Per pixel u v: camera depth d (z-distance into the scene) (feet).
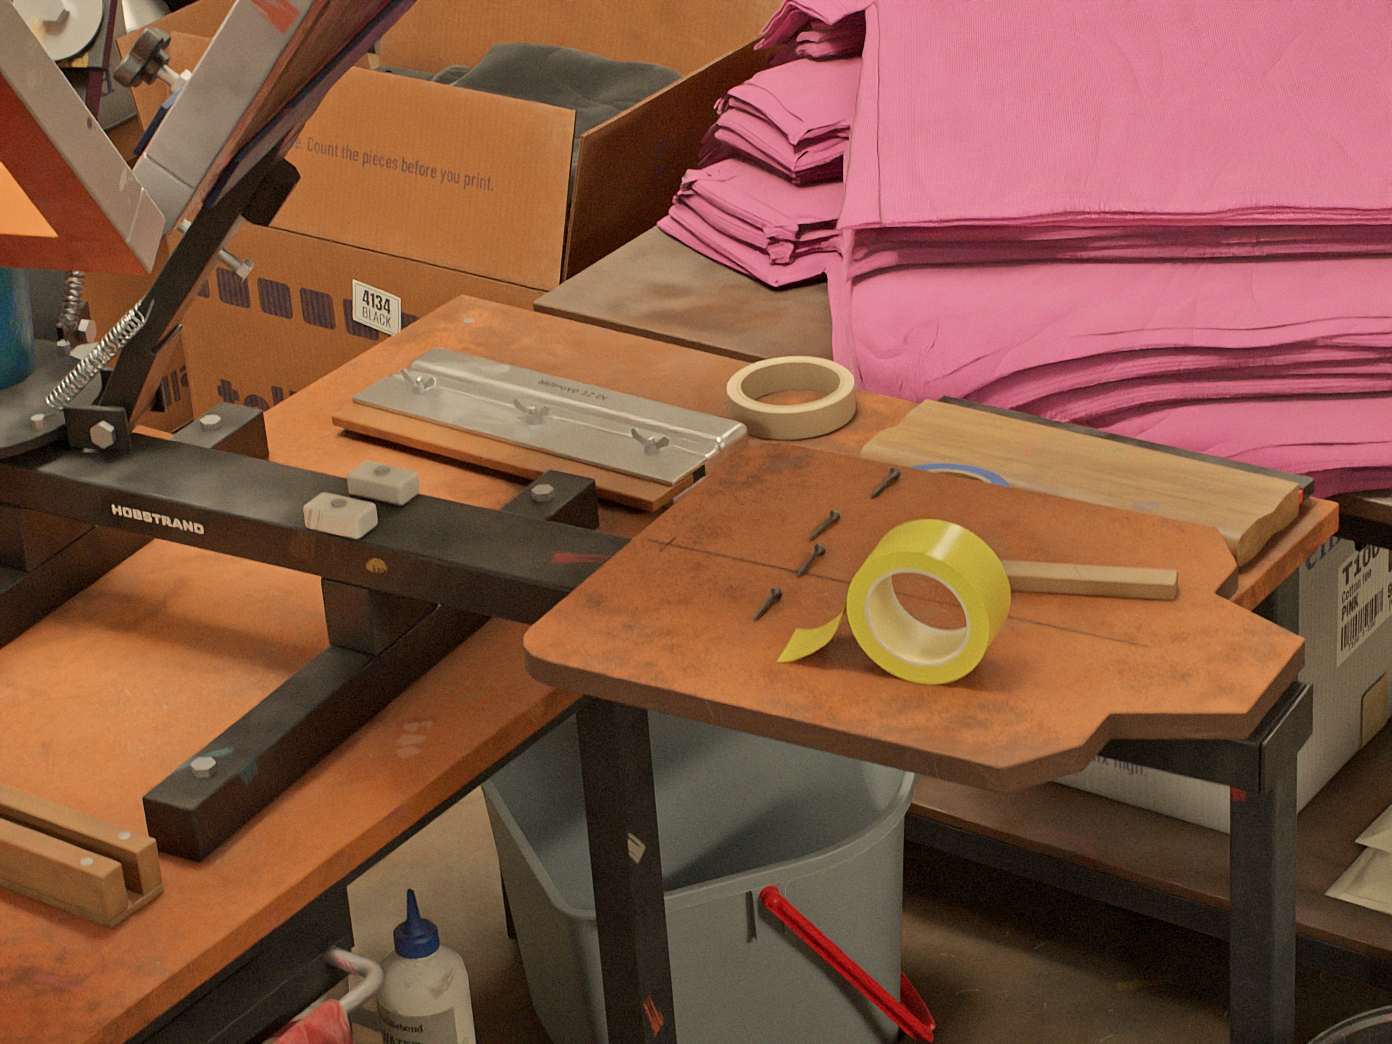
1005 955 10.292
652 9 12.419
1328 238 9.173
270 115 7.129
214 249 7.735
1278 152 9.415
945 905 10.536
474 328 9.514
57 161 6.379
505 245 11.500
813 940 9.330
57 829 7.237
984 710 6.661
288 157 11.971
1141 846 9.915
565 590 7.358
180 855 7.306
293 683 7.649
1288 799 8.636
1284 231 9.201
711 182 10.393
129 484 7.911
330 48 7.310
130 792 7.552
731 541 7.317
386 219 11.767
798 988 9.457
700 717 6.803
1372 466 8.749
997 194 9.314
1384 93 9.650
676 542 7.329
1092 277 9.211
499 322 9.537
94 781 7.602
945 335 9.098
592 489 8.400
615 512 8.527
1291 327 8.937
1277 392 8.924
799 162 10.225
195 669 7.997
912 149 9.558
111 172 6.545
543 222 11.398
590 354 9.321
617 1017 8.681
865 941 9.535
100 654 8.087
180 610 8.245
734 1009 9.413
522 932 9.956
